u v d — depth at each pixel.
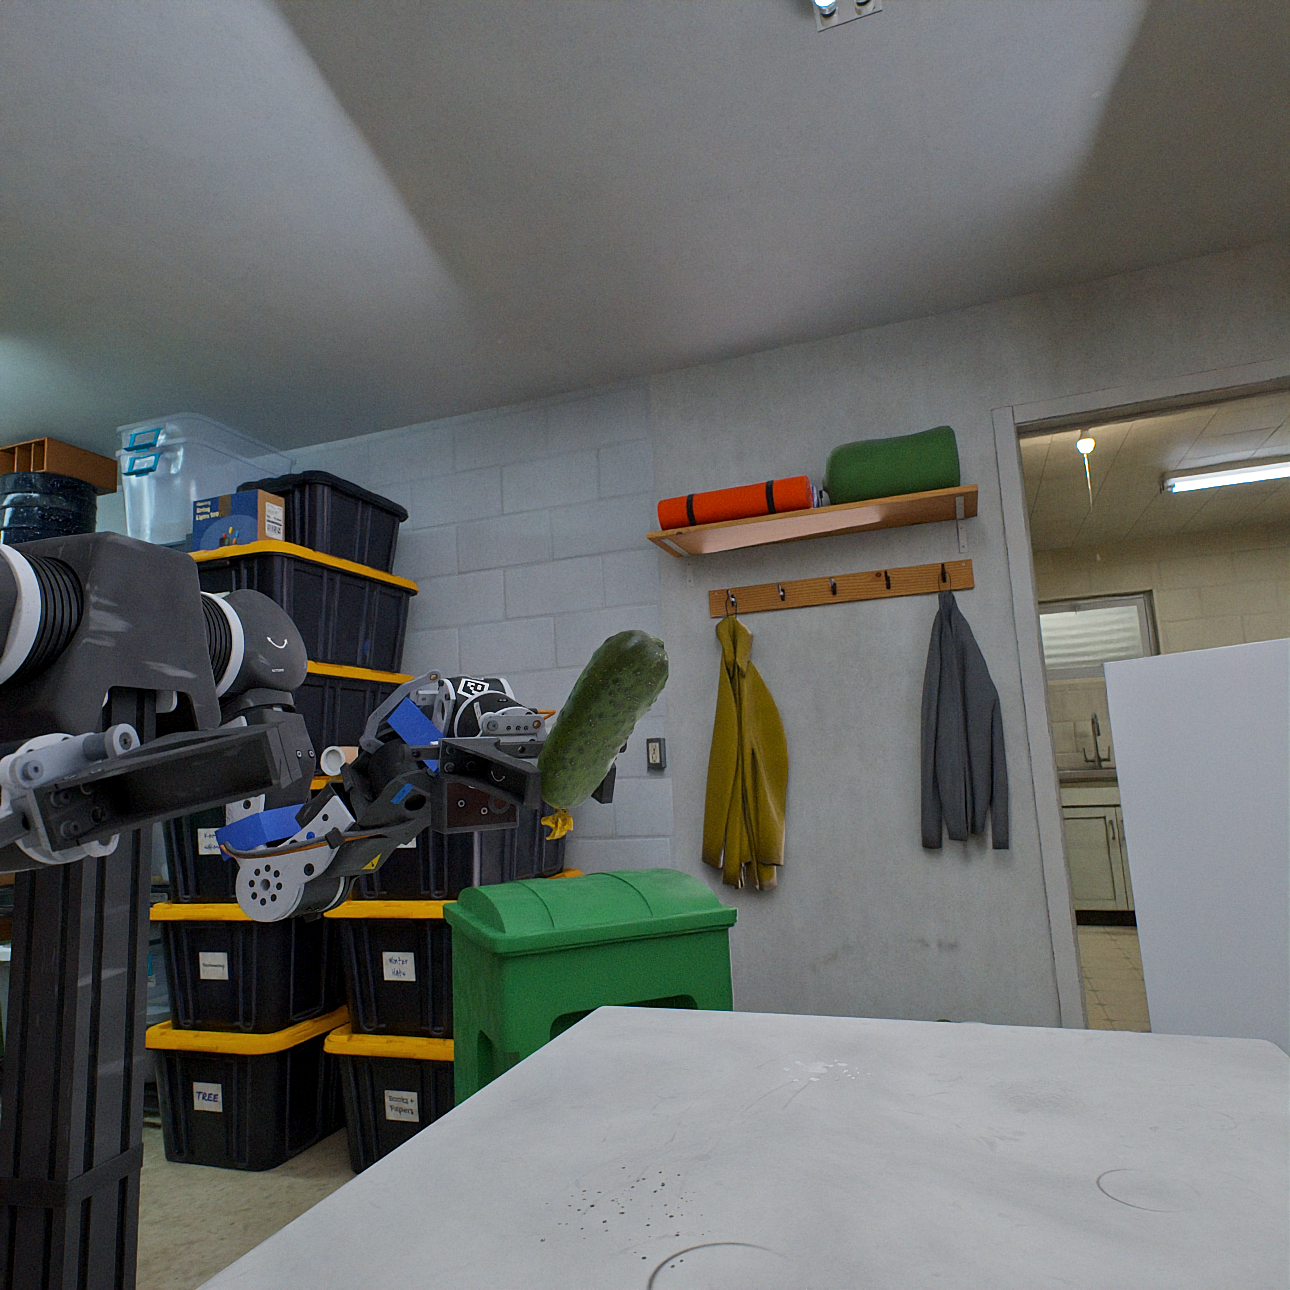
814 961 2.807
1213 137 2.142
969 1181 0.646
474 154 2.056
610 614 3.184
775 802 2.858
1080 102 1.999
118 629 0.643
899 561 2.856
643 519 3.181
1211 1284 0.514
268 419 3.463
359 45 1.743
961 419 2.840
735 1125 0.763
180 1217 2.244
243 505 2.765
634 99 1.914
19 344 2.815
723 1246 0.574
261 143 1.992
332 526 2.951
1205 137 2.140
